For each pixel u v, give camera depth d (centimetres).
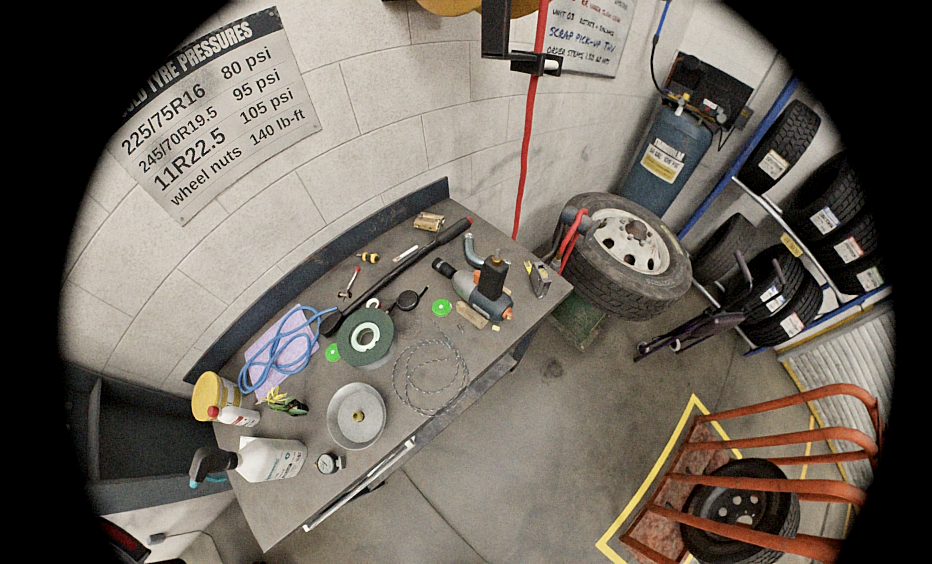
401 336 57.4
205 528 89.5
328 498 41.8
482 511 114.5
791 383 135.0
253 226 41.8
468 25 32.6
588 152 123.7
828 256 51.2
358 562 98.6
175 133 14.4
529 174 106.7
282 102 26.4
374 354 51.6
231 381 49.0
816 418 112.5
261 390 50.6
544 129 85.3
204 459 20.7
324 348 56.1
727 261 118.3
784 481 41.2
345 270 66.3
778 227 99.7
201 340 45.8
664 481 112.7
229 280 44.8
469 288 54.5
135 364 28.3
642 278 79.2
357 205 61.7
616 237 87.7
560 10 34.1
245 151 28.3
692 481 92.6
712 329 90.1
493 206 109.2
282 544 97.1
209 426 57.2
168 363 38.3
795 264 79.8
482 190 95.1
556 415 135.7
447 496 117.8
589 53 54.8
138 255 20.5
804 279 79.7
